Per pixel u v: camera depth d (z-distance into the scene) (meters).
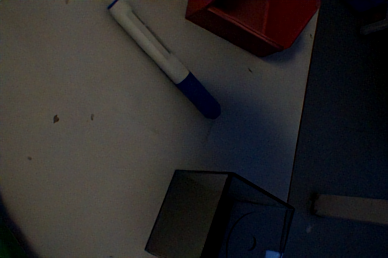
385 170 2.067
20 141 0.238
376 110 2.048
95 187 0.266
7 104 0.234
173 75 0.300
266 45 0.350
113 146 0.277
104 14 0.279
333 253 1.712
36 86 0.246
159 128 0.303
